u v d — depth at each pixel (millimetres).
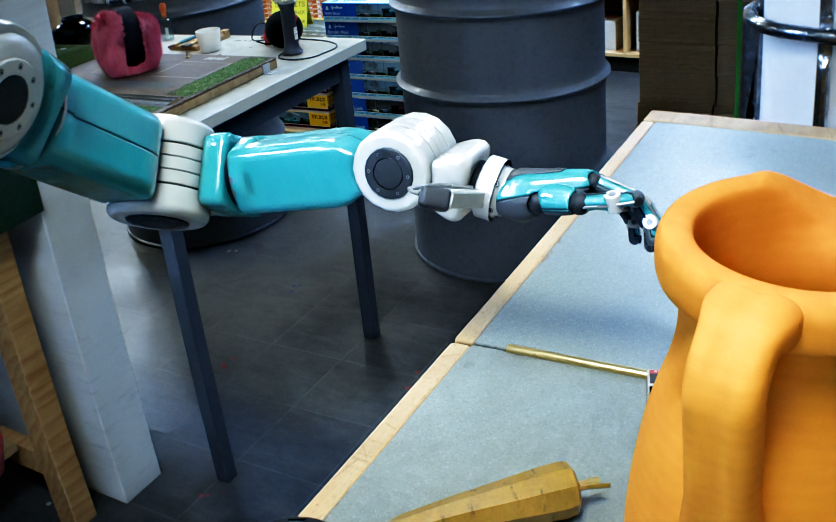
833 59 1408
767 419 344
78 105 588
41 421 1778
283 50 2141
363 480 593
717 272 334
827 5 1356
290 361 2461
